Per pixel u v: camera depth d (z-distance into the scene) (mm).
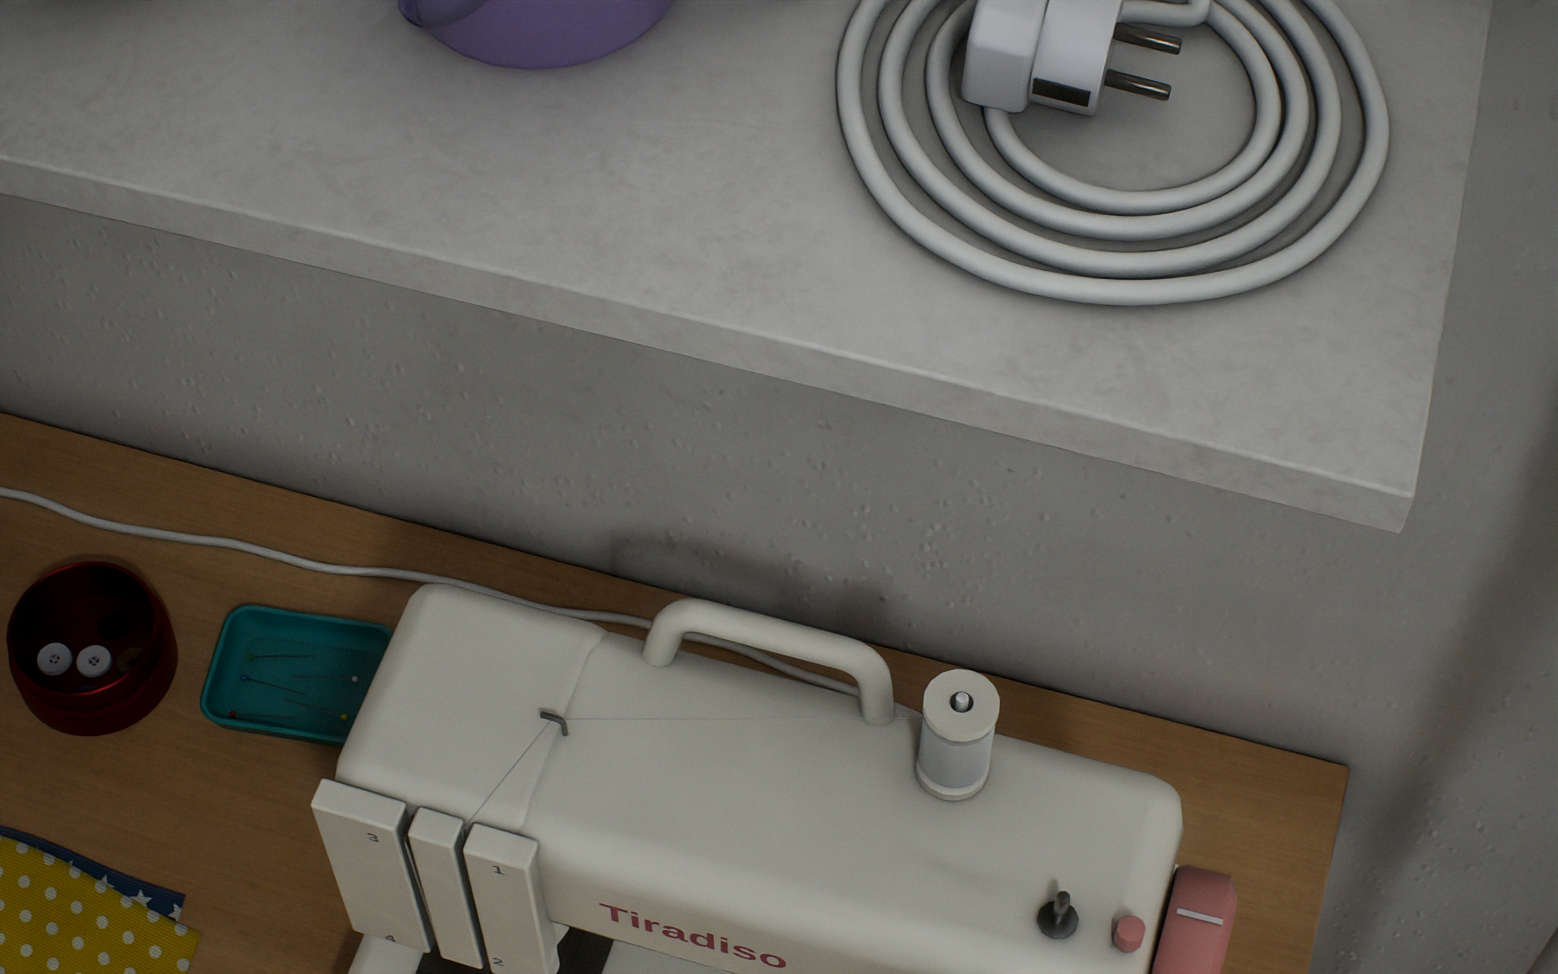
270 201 655
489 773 835
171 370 1158
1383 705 1082
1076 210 646
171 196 657
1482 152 798
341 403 1136
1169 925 816
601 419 1083
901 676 1152
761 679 859
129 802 1111
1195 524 1016
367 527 1197
